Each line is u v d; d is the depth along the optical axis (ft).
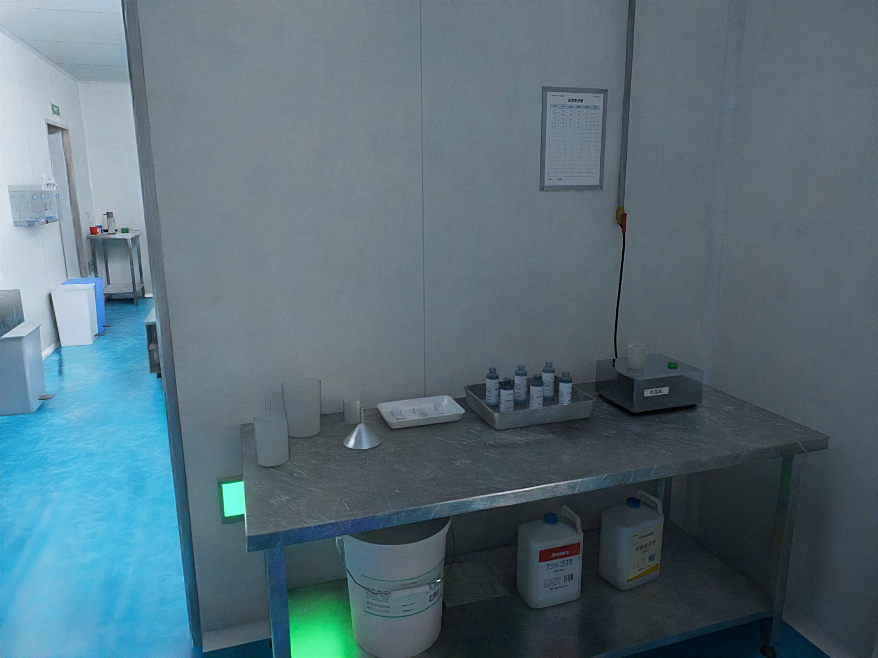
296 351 6.283
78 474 10.548
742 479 7.479
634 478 5.155
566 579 6.261
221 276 5.914
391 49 5.962
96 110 25.357
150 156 5.507
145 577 7.757
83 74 23.662
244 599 6.663
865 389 5.914
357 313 6.396
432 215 6.426
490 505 4.776
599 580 6.674
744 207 7.139
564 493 4.967
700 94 7.101
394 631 5.506
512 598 6.400
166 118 5.498
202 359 6.017
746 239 7.146
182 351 5.945
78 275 23.768
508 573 6.809
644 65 6.812
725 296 7.518
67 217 23.261
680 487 8.232
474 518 7.345
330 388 6.473
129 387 15.066
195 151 5.624
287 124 5.815
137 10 5.259
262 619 6.776
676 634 5.877
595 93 6.680
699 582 6.623
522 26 6.307
